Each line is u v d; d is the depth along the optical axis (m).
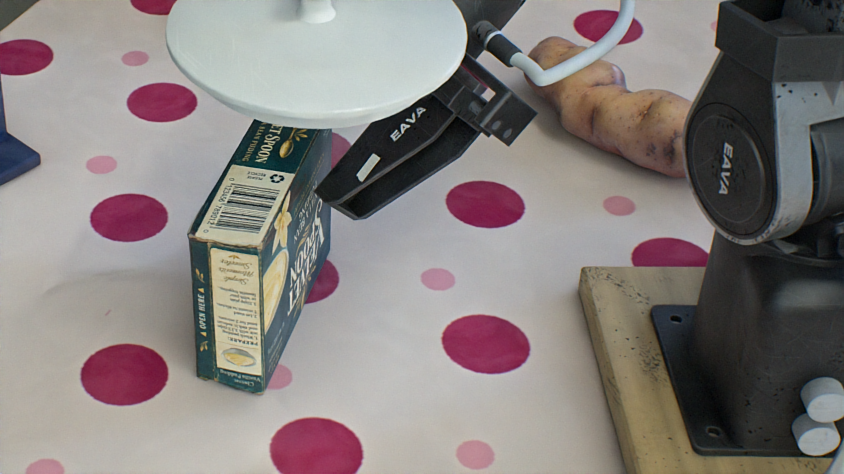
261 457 0.707
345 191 0.743
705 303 0.704
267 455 0.708
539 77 0.711
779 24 0.615
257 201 0.711
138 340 0.768
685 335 0.740
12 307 0.788
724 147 0.641
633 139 0.857
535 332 0.771
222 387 0.742
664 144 0.849
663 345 0.734
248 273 0.695
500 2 0.741
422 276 0.804
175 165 0.881
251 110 0.622
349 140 0.898
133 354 0.760
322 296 0.792
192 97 0.934
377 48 0.628
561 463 0.704
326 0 0.637
